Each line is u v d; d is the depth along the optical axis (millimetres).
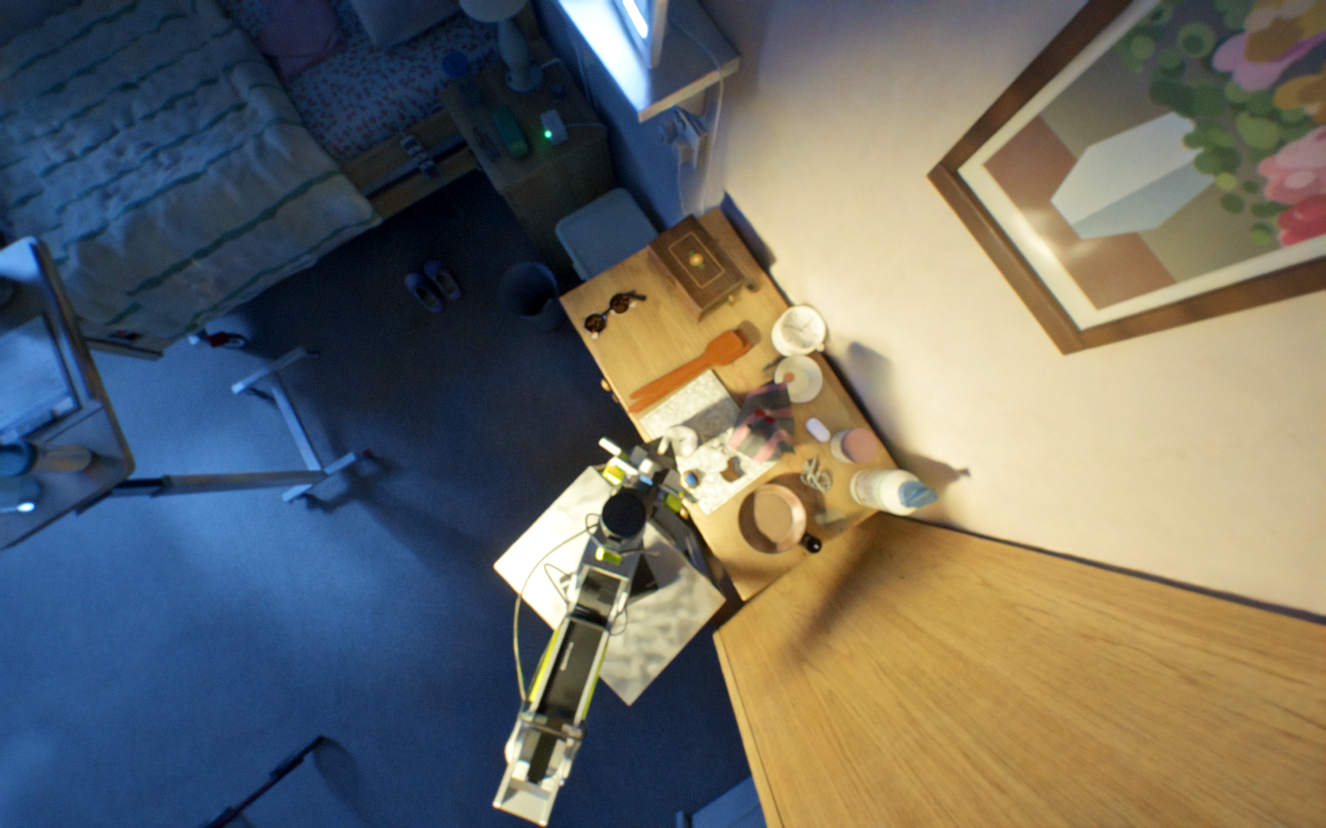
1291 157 204
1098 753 302
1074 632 400
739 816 1328
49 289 879
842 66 414
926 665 470
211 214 1093
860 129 438
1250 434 284
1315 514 275
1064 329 348
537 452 1608
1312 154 198
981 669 424
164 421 1636
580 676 429
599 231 1188
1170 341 297
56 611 1541
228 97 1091
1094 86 255
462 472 1600
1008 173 328
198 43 1119
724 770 1455
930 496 559
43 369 858
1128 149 257
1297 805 226
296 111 1115
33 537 1579
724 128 666
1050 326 357
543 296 1650
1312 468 264
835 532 727
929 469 683
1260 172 216
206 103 1100
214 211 1092
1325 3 174
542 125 1105
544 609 796
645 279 791
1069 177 293
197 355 1672
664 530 1337
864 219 507
